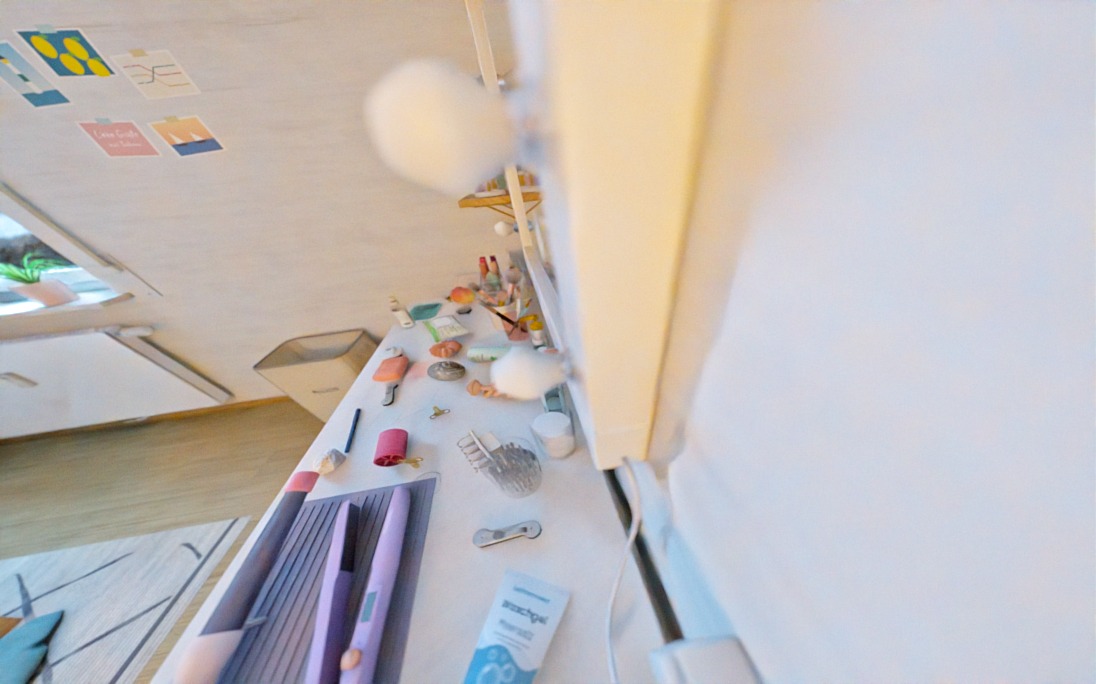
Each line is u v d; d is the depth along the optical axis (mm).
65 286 1130
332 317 1407
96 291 1250
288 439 1456
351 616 310
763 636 136
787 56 63
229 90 855
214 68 822
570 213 102
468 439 509
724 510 142
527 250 712
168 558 1009
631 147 90
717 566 167
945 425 52
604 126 85
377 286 1335
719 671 151
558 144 92
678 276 129
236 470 1318
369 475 463
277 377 1242
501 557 347
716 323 111
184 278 1186
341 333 1444
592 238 108
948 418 52
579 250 111
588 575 324
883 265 56
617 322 139
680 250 122
